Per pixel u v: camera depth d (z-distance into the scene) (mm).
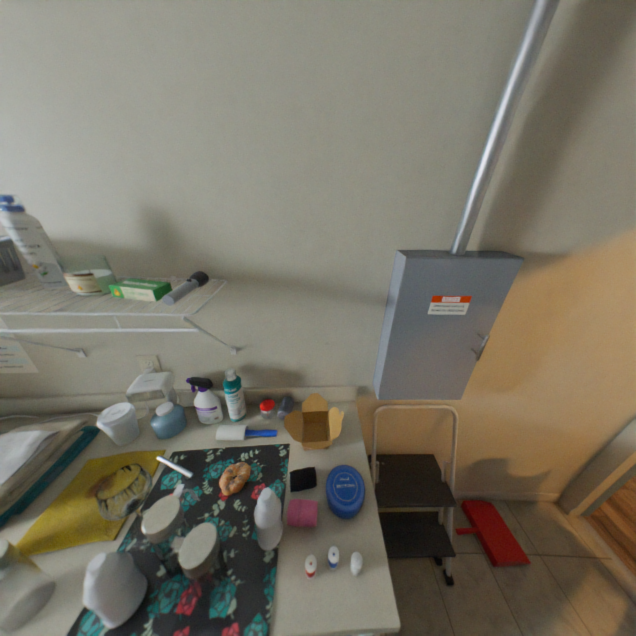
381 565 656
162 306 841
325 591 614
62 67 570
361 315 908
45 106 597
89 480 808
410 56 585
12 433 831
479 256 739
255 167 662
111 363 941
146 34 550
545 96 639
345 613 590
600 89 644
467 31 576
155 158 644
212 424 981
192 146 635
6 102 594
